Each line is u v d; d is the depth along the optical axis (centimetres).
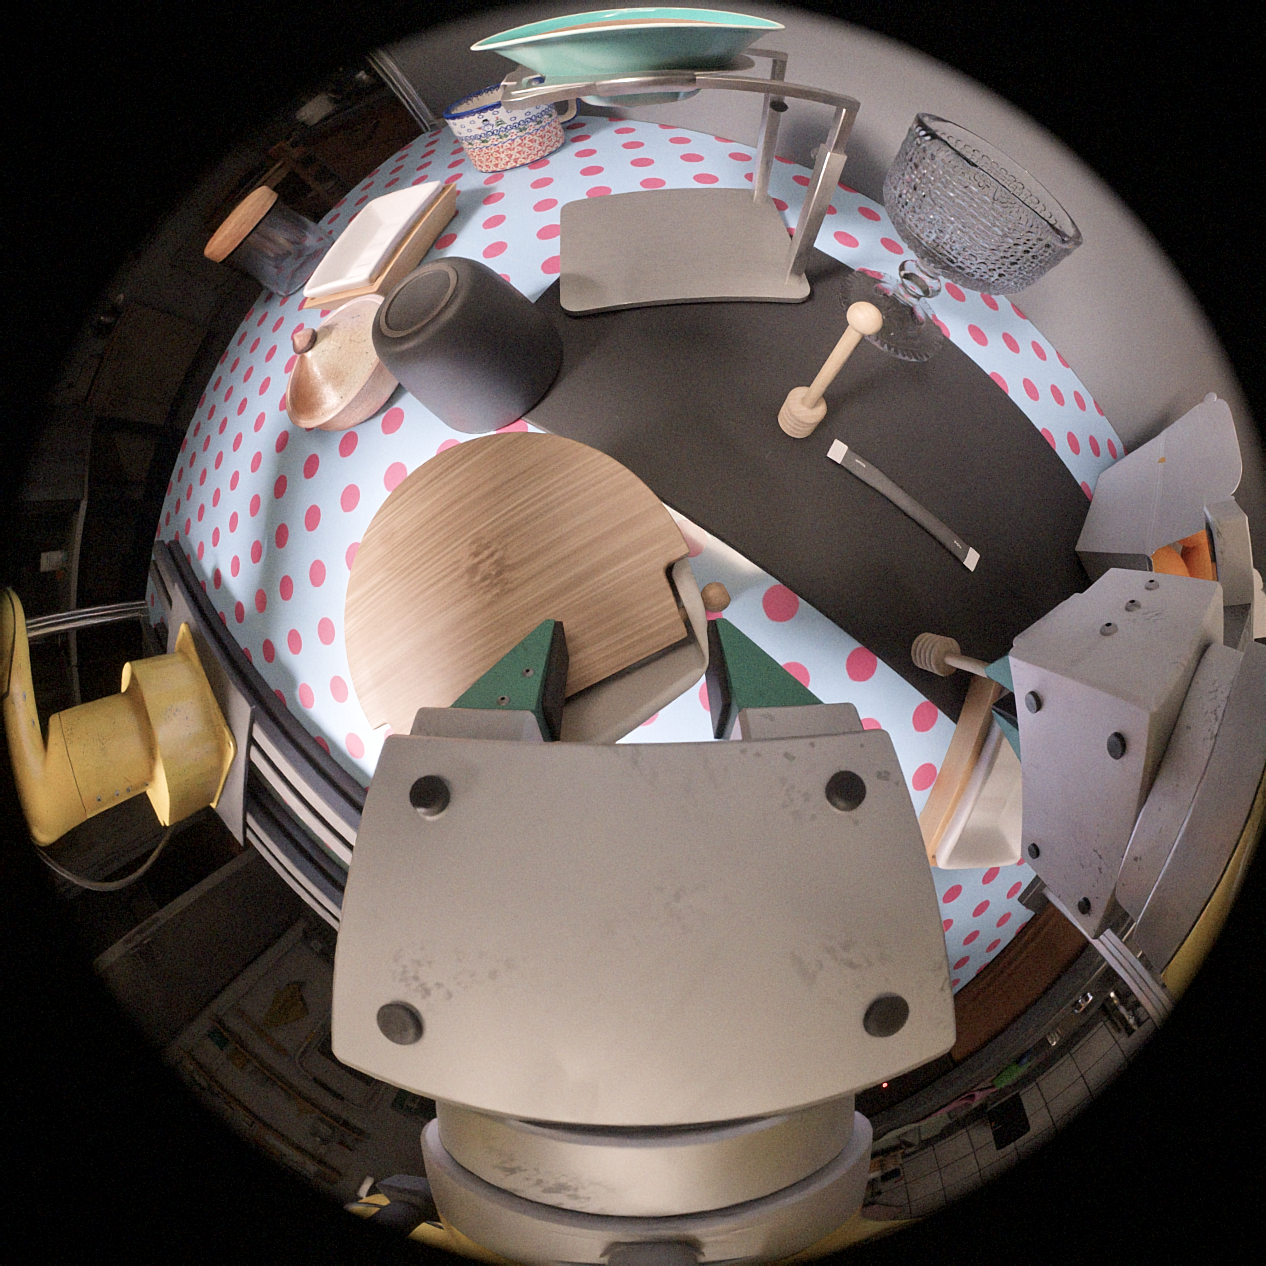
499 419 20.8
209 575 25.4
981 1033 24.6
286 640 24.9
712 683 11.0
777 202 18.5
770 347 20.1
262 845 23.6
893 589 21.2
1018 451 19.2
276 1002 73.6
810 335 19.8
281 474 23.6
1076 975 17.0
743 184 18.4
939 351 19.0
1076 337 13.9
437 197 16.5
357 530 23.5
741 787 5.6
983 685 19.0
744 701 9.1
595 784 5.7
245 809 22.9
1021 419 18.8
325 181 45.4
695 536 22.0
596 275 19.4
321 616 24.4
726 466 21.2
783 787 5.6
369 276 16.9
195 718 18.8
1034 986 23.2
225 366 23.0
